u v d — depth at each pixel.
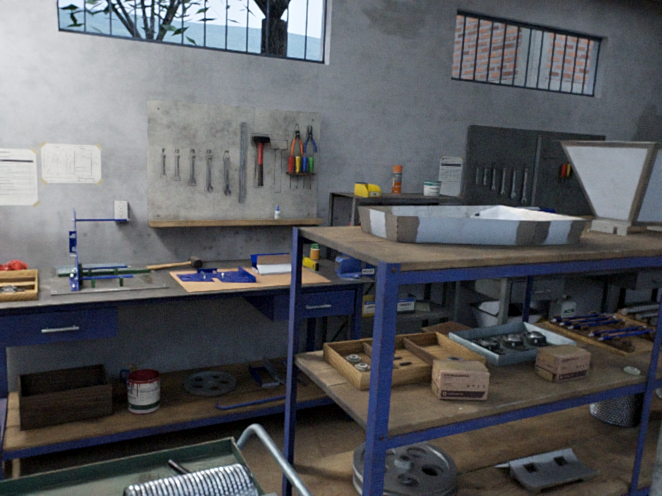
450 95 4.155
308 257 3.829
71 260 3.215
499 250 1.400
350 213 3.963
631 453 1.917
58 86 3.030
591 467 1.817
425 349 1.751
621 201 1.786
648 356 1.817
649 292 5.632
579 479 1.746
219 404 3.114
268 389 3.335
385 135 3.973
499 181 4.472
